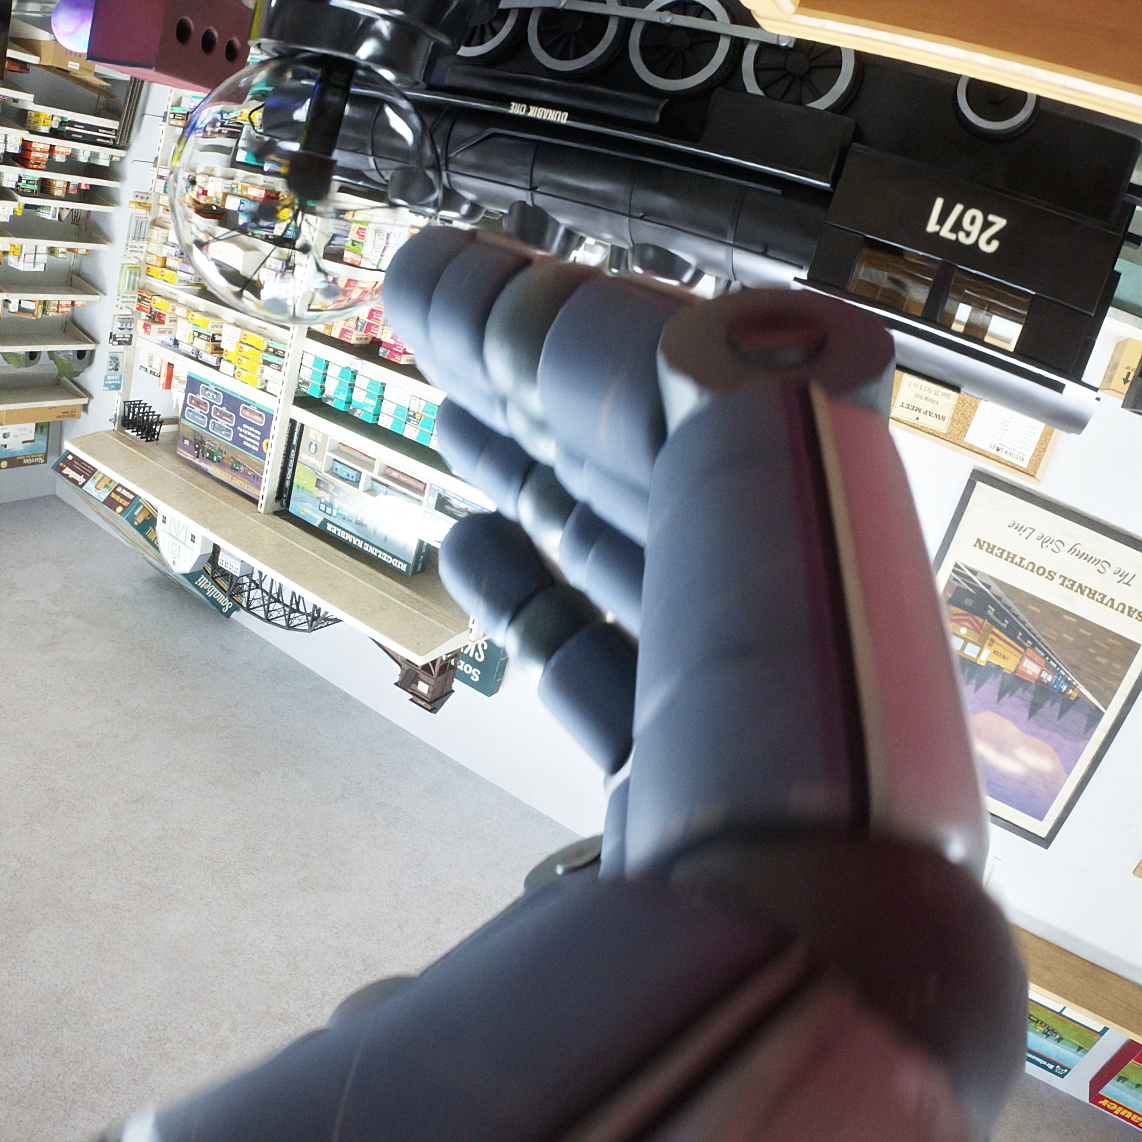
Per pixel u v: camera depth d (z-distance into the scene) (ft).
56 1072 4.398
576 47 0.814
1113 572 5.636
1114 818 5.935
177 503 7.831
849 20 0.453
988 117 0.660
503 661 8.110
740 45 0.751
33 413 10.027
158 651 8.950
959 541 6.132
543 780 8.381
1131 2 0.378
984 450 5.909
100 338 10.452
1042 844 6.192
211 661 9.117
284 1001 5.510
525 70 0.862
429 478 7.175
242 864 6.584
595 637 0.346
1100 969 6.122
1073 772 6.018
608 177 0.818
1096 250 0.618
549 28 0.818
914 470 6.207
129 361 8.756
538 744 8.319
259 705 8.671
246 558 7.338
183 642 9.275
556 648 0.353
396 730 9.038
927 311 0.693
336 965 5.963
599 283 0.181
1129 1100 5.942
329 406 8.388
